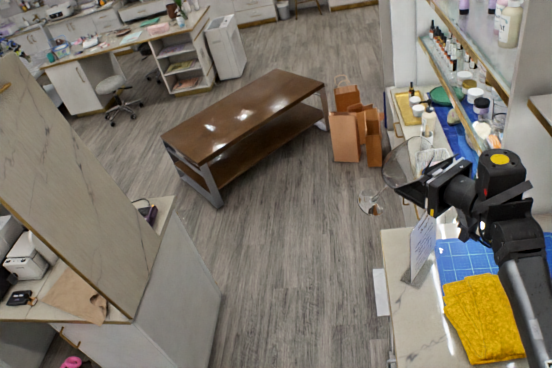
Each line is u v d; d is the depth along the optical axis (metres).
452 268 1.039
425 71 2.006
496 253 0.539
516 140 0.938
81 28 6.015
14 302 1.488
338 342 1.876
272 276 2.274
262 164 3.112
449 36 1.792
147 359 1.610
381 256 2.203
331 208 2.580
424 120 1.682
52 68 4.227
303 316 2.031
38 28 6.056
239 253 2.465
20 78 1.059
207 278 2.071
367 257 2.221
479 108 1.290
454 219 1.250
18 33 6.183
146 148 3.735
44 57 4.754
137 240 1.437
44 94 1.138
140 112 4.400
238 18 5.720
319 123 3.319
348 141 2.774
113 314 1.360
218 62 4.346
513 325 0.850
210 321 2.037
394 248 1.142
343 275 2.168
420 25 1.842
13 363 1.956
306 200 2.691
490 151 0.558
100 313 1.374
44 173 1.086
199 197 2.979
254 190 2.895
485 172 0.535
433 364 0.864
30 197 1.023
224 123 2.847
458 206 0.624
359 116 2.934
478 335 0.864
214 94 4.285
